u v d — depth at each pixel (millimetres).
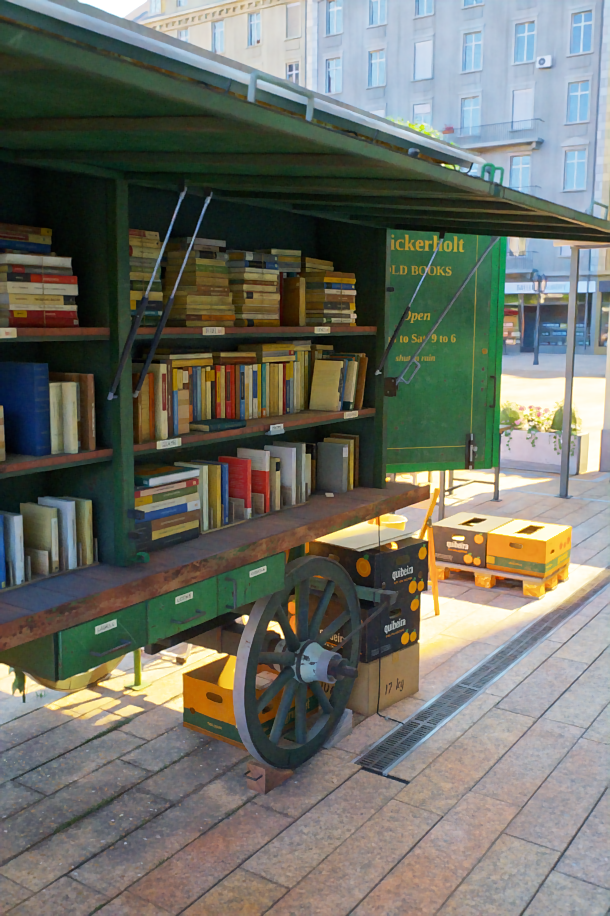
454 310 4169
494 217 2678
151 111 1349
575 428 10776
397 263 4061
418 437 4211
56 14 1816
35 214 2663
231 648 3811
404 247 4059
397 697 4279
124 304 2535
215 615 2770
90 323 2589
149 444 2719
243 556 2858
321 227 3894
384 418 3849
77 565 2618
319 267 3768
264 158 1735
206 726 3921
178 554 2778
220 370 3194
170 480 2782
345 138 1390
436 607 5535
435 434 4232
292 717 4007
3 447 2340
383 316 3779
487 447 4314
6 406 2478
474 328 4209
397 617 4210
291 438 3872
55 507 2522
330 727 3850
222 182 2246
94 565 2643
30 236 2539
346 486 3797
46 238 2584
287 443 3542
